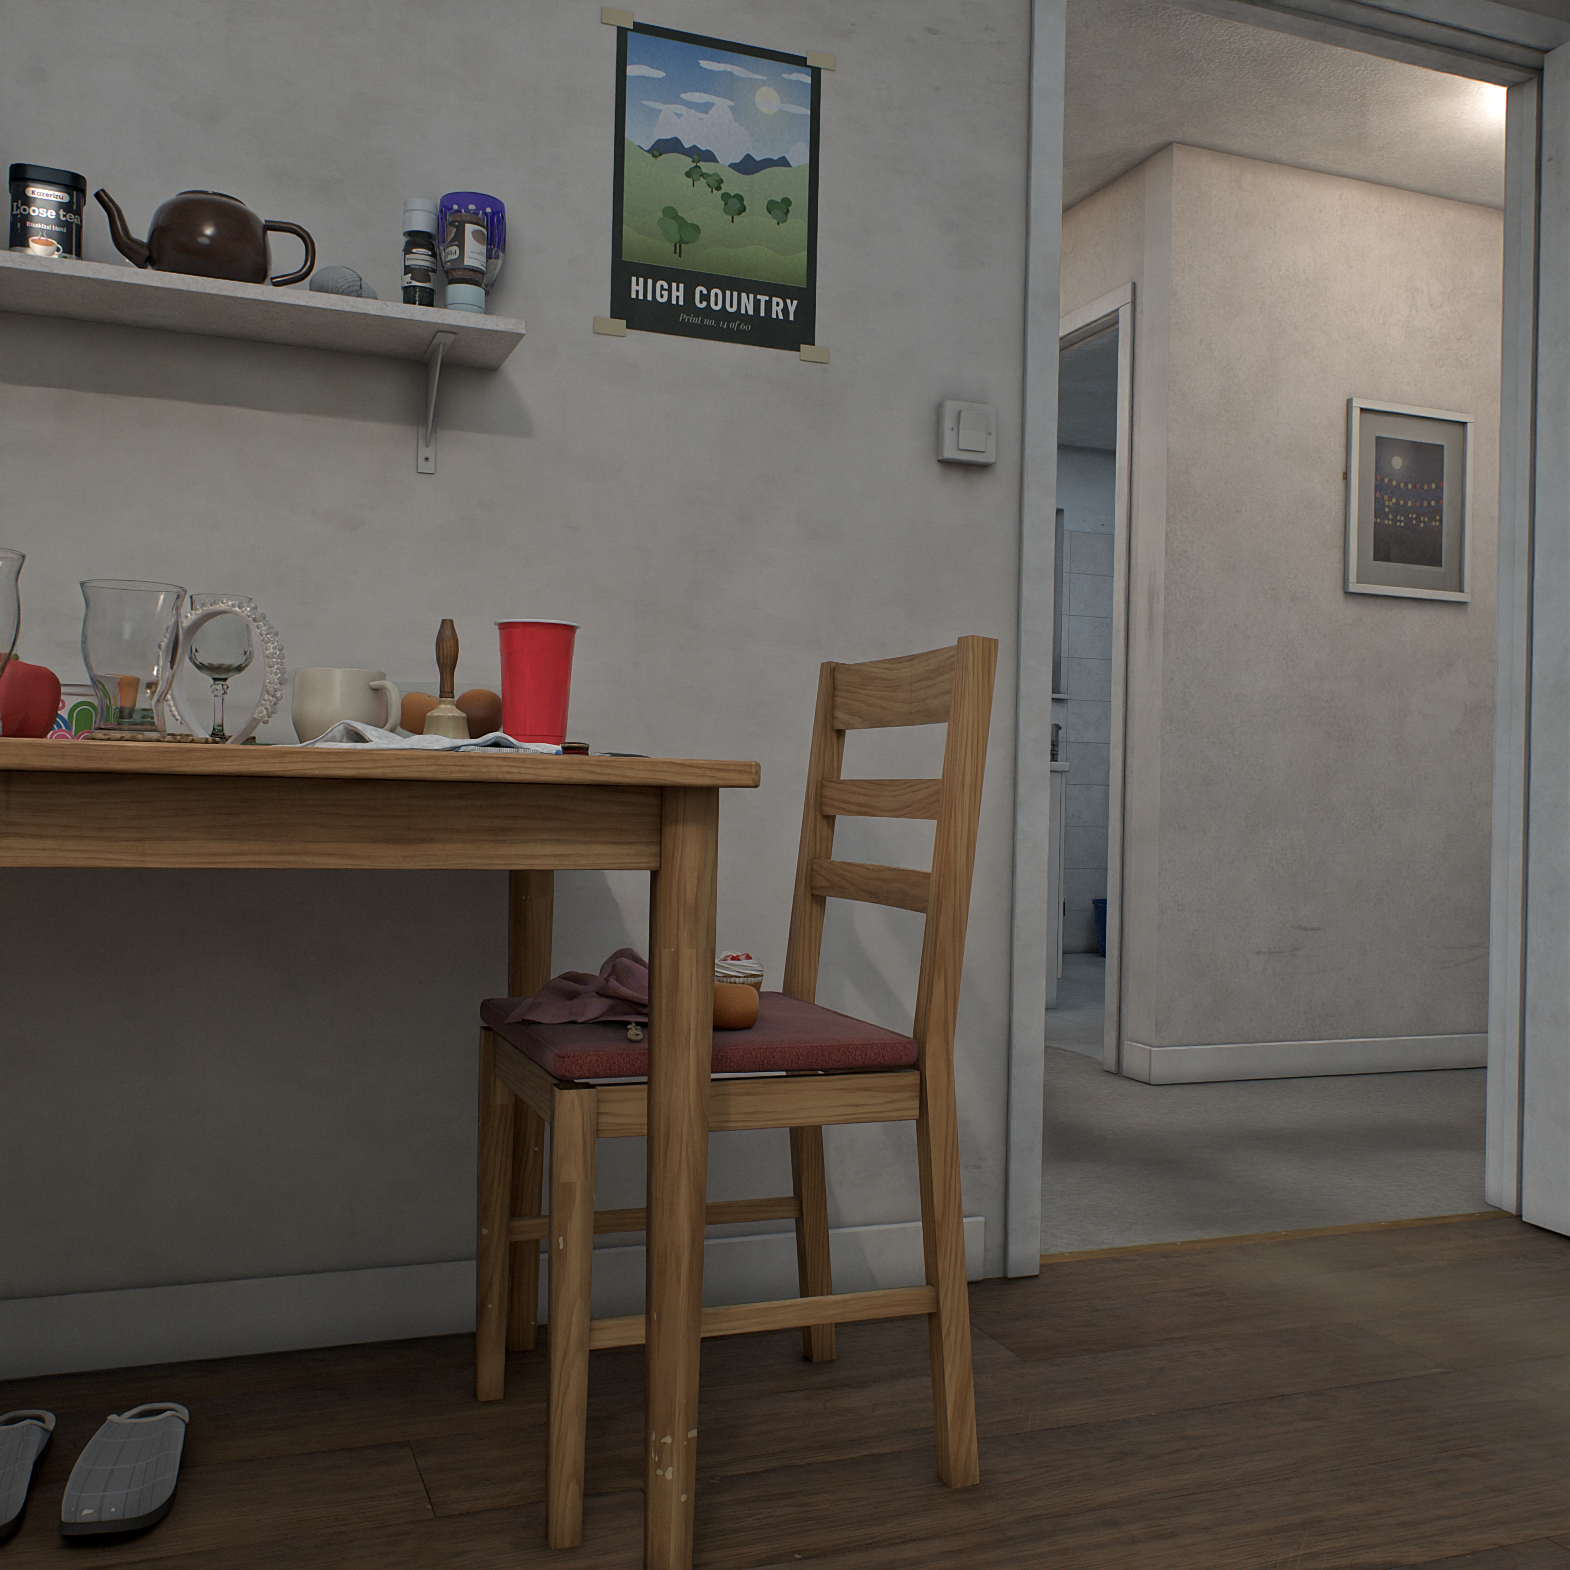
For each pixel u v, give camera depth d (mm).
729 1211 1933
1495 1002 2827
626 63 2126
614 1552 1461
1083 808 7431
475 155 2053
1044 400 2347
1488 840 4370
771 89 2202
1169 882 3987
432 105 2032
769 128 2201
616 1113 1492
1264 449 4094
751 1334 2061
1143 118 3854
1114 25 3397
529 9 2078
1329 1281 2350
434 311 1856
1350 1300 2262
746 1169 2189
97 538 1888
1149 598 4040
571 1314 1468
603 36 2115
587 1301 1473
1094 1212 2716
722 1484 1611
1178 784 3997
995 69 2333
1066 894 7295
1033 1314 2168
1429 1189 2936
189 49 1925
